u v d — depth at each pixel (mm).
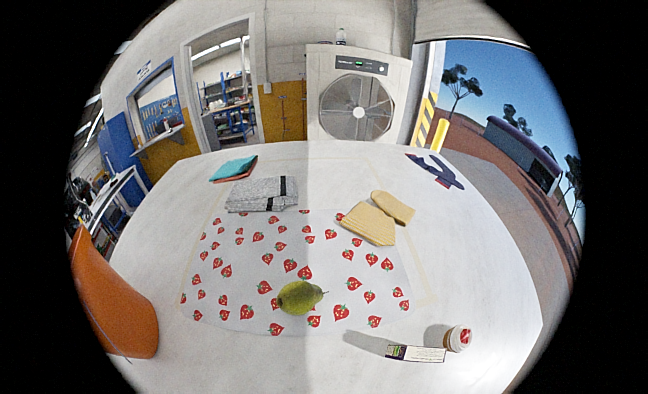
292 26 755
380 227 378
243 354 177
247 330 211
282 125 1547
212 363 145
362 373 166
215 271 288
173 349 129
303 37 864
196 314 208
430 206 468
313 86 884
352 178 561
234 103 2512
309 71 799
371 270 313
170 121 1409
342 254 341
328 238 371
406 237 377
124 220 1263
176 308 202
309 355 193
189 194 486
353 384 151
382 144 844
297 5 560
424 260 327
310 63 756
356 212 425
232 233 368
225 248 334
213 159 700
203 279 268
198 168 639
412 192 519
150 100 1458
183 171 631
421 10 379
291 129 1593
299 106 1411
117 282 83
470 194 545
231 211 418
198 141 1477
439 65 866
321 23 753
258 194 441
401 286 283
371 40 883
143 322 106
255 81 1140
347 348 203
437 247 351
